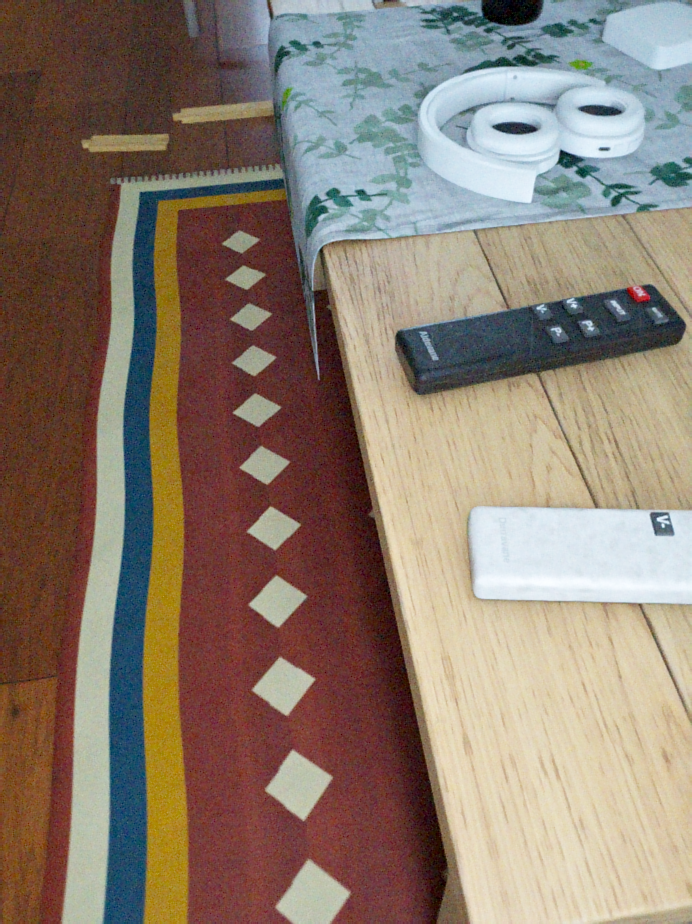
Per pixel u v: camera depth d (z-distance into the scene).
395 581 0.388
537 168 0.603
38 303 1.213
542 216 0.585
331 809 0.713
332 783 0.728
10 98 1.674
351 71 0.753
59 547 0.915
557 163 0.633
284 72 0.756
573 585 0.361
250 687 0.791
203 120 1.581
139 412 1.040
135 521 0.924
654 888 0.295
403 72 0.748
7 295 1.228
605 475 0.425
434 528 0.405
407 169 0.633
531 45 0.780
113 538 0.909
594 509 0.387
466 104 0.687
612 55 0.761
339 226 0.577
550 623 0.368
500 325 0.478
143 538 0.908
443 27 0.815
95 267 1.270
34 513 0.948
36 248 1.309
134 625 0.835
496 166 0.583
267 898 0.667
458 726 0.338
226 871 0.680
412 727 0.760
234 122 1.577
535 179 0.618
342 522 0.921
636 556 0.368
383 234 0.574
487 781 0.322
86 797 0.721
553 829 0.310
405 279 0.542
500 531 0.378
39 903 0.674
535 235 0.572
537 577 0.362
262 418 1.034
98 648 0.818
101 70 1.752
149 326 1.155
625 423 0.449
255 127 1.561
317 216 0.592
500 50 0.775
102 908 0.661
